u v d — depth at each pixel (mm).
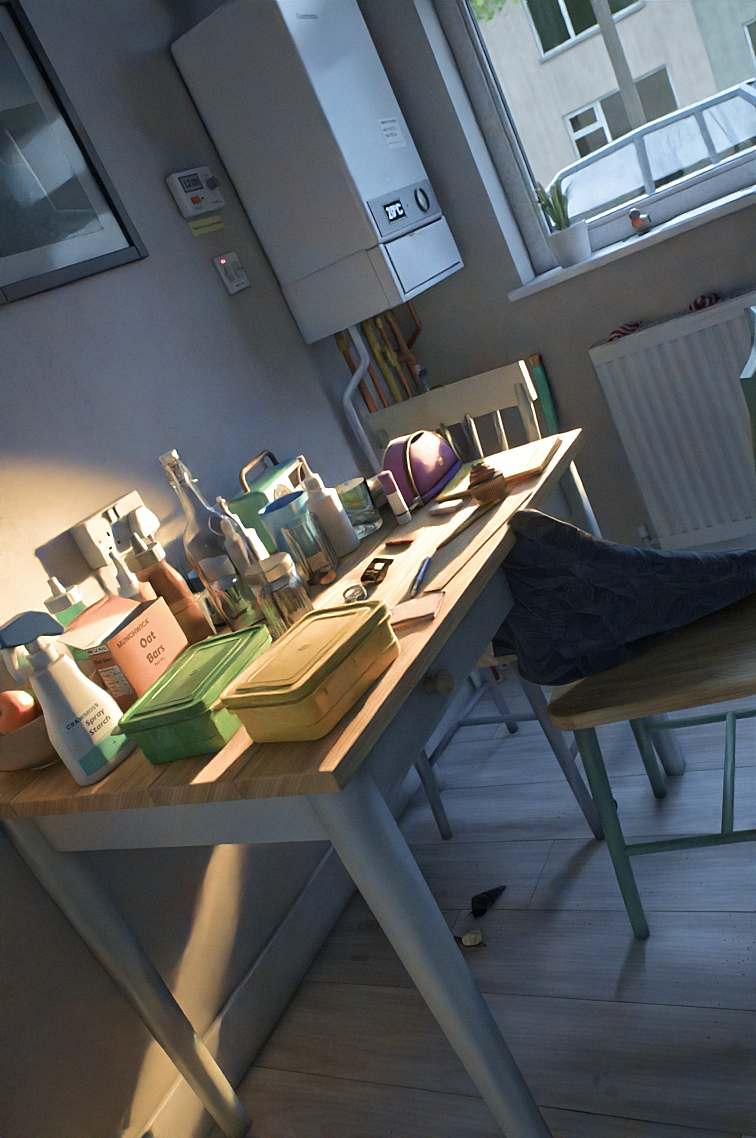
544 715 1767
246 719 1053
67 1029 1426
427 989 1100
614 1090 1334
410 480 1674
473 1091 1435
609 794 1476
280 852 1877
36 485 1571
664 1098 1290
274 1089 1613
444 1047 1536
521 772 2160
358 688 1056
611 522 2677
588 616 1458
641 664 1458
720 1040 1333
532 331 2502
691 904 1583
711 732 1986
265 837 1114
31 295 1623
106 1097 1457
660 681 1390
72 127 1775
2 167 1632
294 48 1955
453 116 2321
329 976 1813
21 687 1417
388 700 1039
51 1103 1382
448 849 2015
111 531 1630
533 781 2107
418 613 1201
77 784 1196
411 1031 1597
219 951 1699
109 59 1919
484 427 2702
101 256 1766
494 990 1600
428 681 1179
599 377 2384
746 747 1892
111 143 1876
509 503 1470
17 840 1347
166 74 2059
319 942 1897
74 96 1818
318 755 977
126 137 1915
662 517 2492
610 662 1492
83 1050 1440
